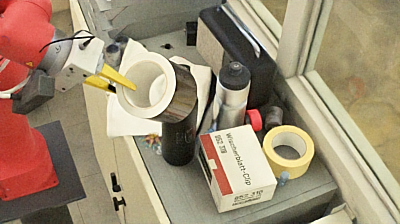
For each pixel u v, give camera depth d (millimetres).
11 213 968
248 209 1056
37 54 731
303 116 1179
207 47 1259
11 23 705
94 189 2117
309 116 1152
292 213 1098
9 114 849
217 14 1233
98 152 1976
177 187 1084
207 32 1229
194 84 886
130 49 1312
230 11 1247
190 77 879
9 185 957
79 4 1491
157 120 847
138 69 854
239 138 1093
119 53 1294
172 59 1327
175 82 803
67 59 757
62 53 753
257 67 1120
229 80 1042
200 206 1056
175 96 810
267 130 1200
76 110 2399
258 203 1067
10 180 947
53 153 1075
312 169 1132
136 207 1327
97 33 1396
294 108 1251
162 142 1085
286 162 1081
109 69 803
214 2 1392
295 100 1196
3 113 838
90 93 1631
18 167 956
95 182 2141
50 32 743
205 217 1039
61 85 812
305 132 1138
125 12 1291
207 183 1095
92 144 2273
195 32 1343
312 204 1110
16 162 952
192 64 1308
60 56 751
